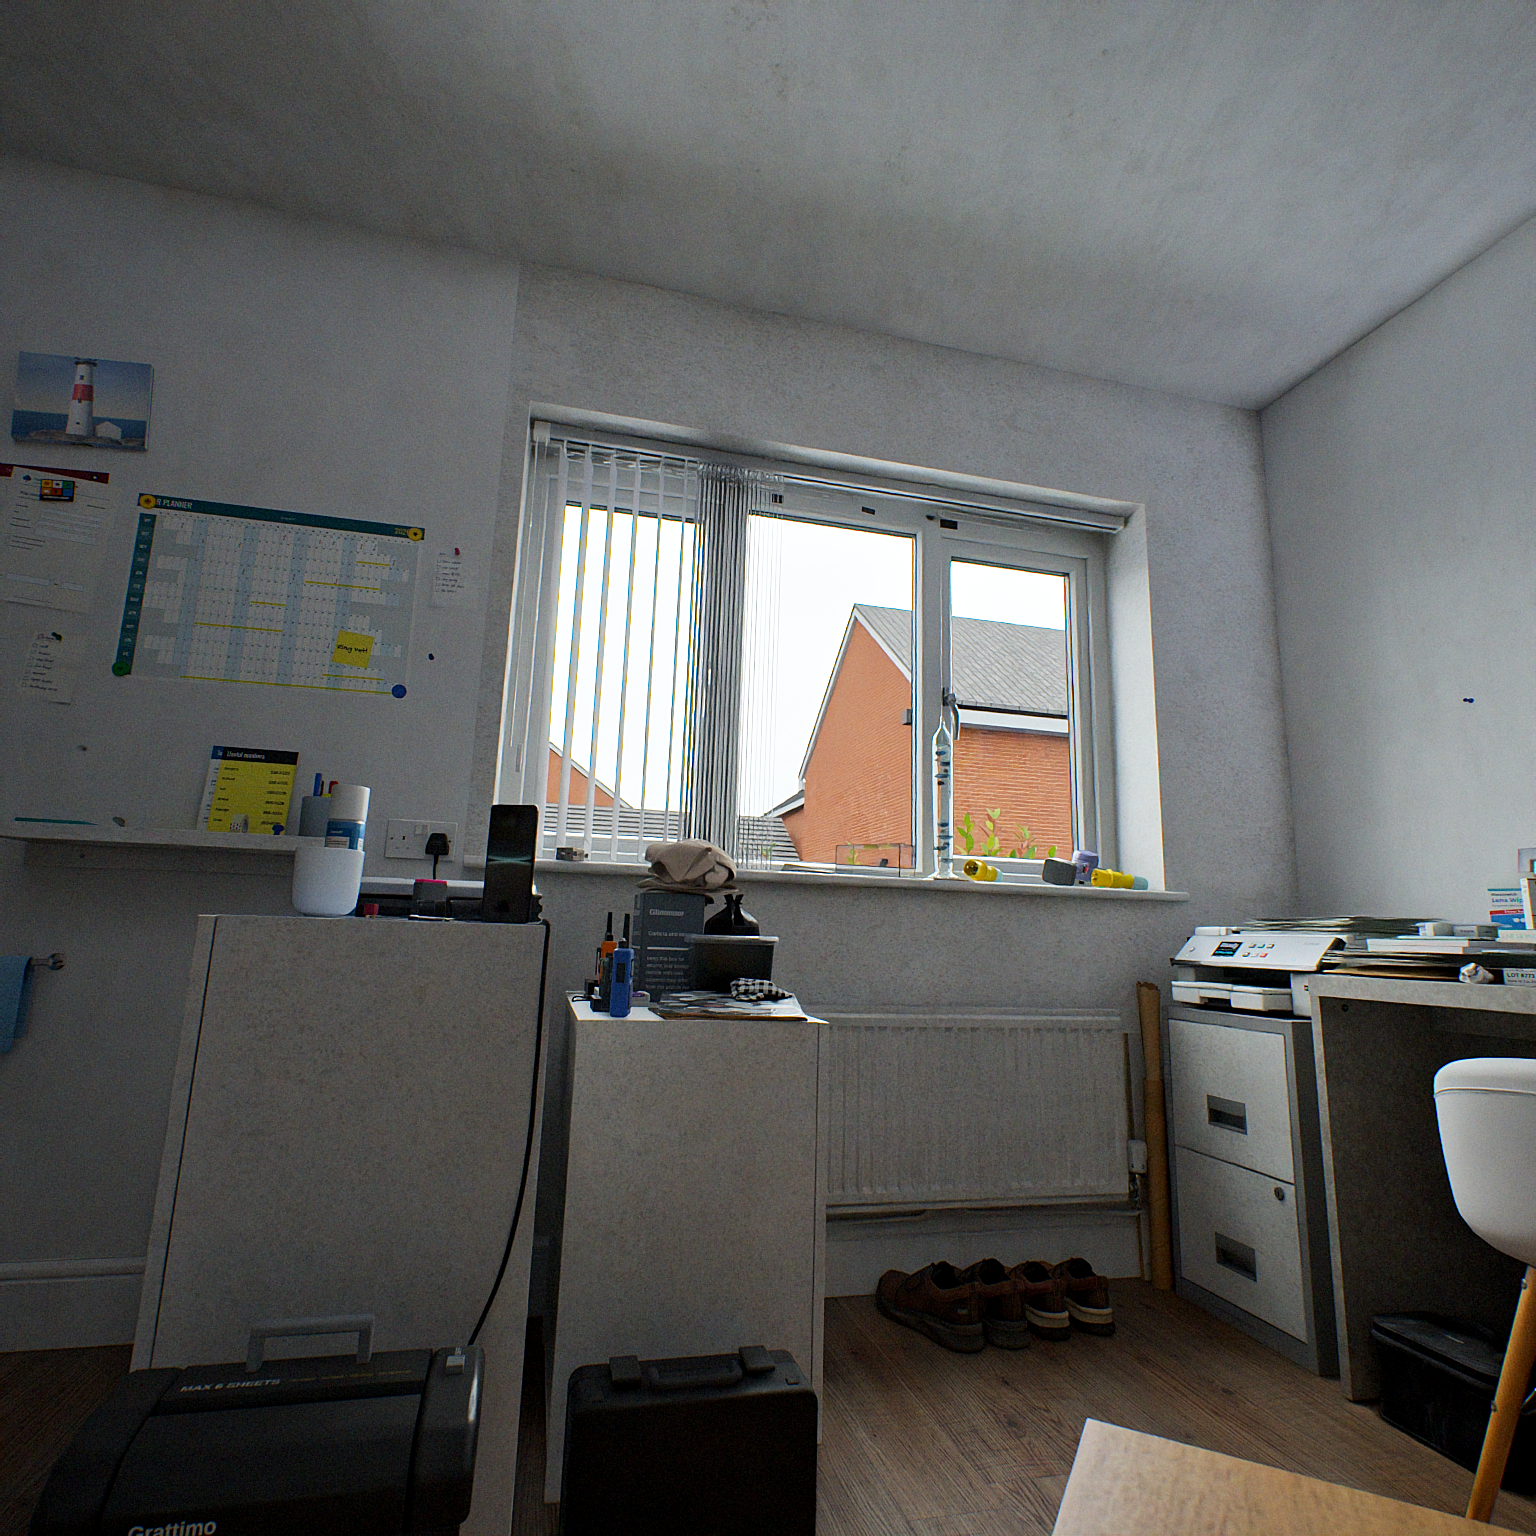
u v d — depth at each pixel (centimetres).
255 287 209.3
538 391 222.2
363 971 104.3
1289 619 263.1
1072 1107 215.7
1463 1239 172.4
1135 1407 156.5
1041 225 211.0
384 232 219.5
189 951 182.1
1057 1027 217.8
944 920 224.1
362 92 183.0
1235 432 276.6
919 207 207.0
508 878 115.9
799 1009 149.5
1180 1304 202.6
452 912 127.0
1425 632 221.5
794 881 213.0
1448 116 180.3
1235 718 257.4
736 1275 136.4
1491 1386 138.8
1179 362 258.6
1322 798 247.0
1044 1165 211.0
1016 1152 210.3
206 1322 94.6
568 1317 129.7
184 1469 72.0
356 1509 72.8
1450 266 219.3
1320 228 209.1
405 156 197.9
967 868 234.3
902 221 211.2
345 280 214.9
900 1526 122.6
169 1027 178.9
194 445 199.7
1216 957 211.6
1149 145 189.0
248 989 101.1
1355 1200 168.0
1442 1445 144.8
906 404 248.4
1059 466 257.7
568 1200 132.4
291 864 188.5
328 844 126.4
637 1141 136.3
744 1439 113.4
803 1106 143.4
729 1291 135.7
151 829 171.3
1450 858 211.0
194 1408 78.9
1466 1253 172.0
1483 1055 181.3
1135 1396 160.4
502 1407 100.0
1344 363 251.2
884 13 163.9
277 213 213.7
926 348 253.4
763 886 214.2
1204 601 262.1
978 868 230.1
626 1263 132.9
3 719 181.2
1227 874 247.4
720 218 212.1
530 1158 105.2
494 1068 106.0
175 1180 96.3
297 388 207.5
